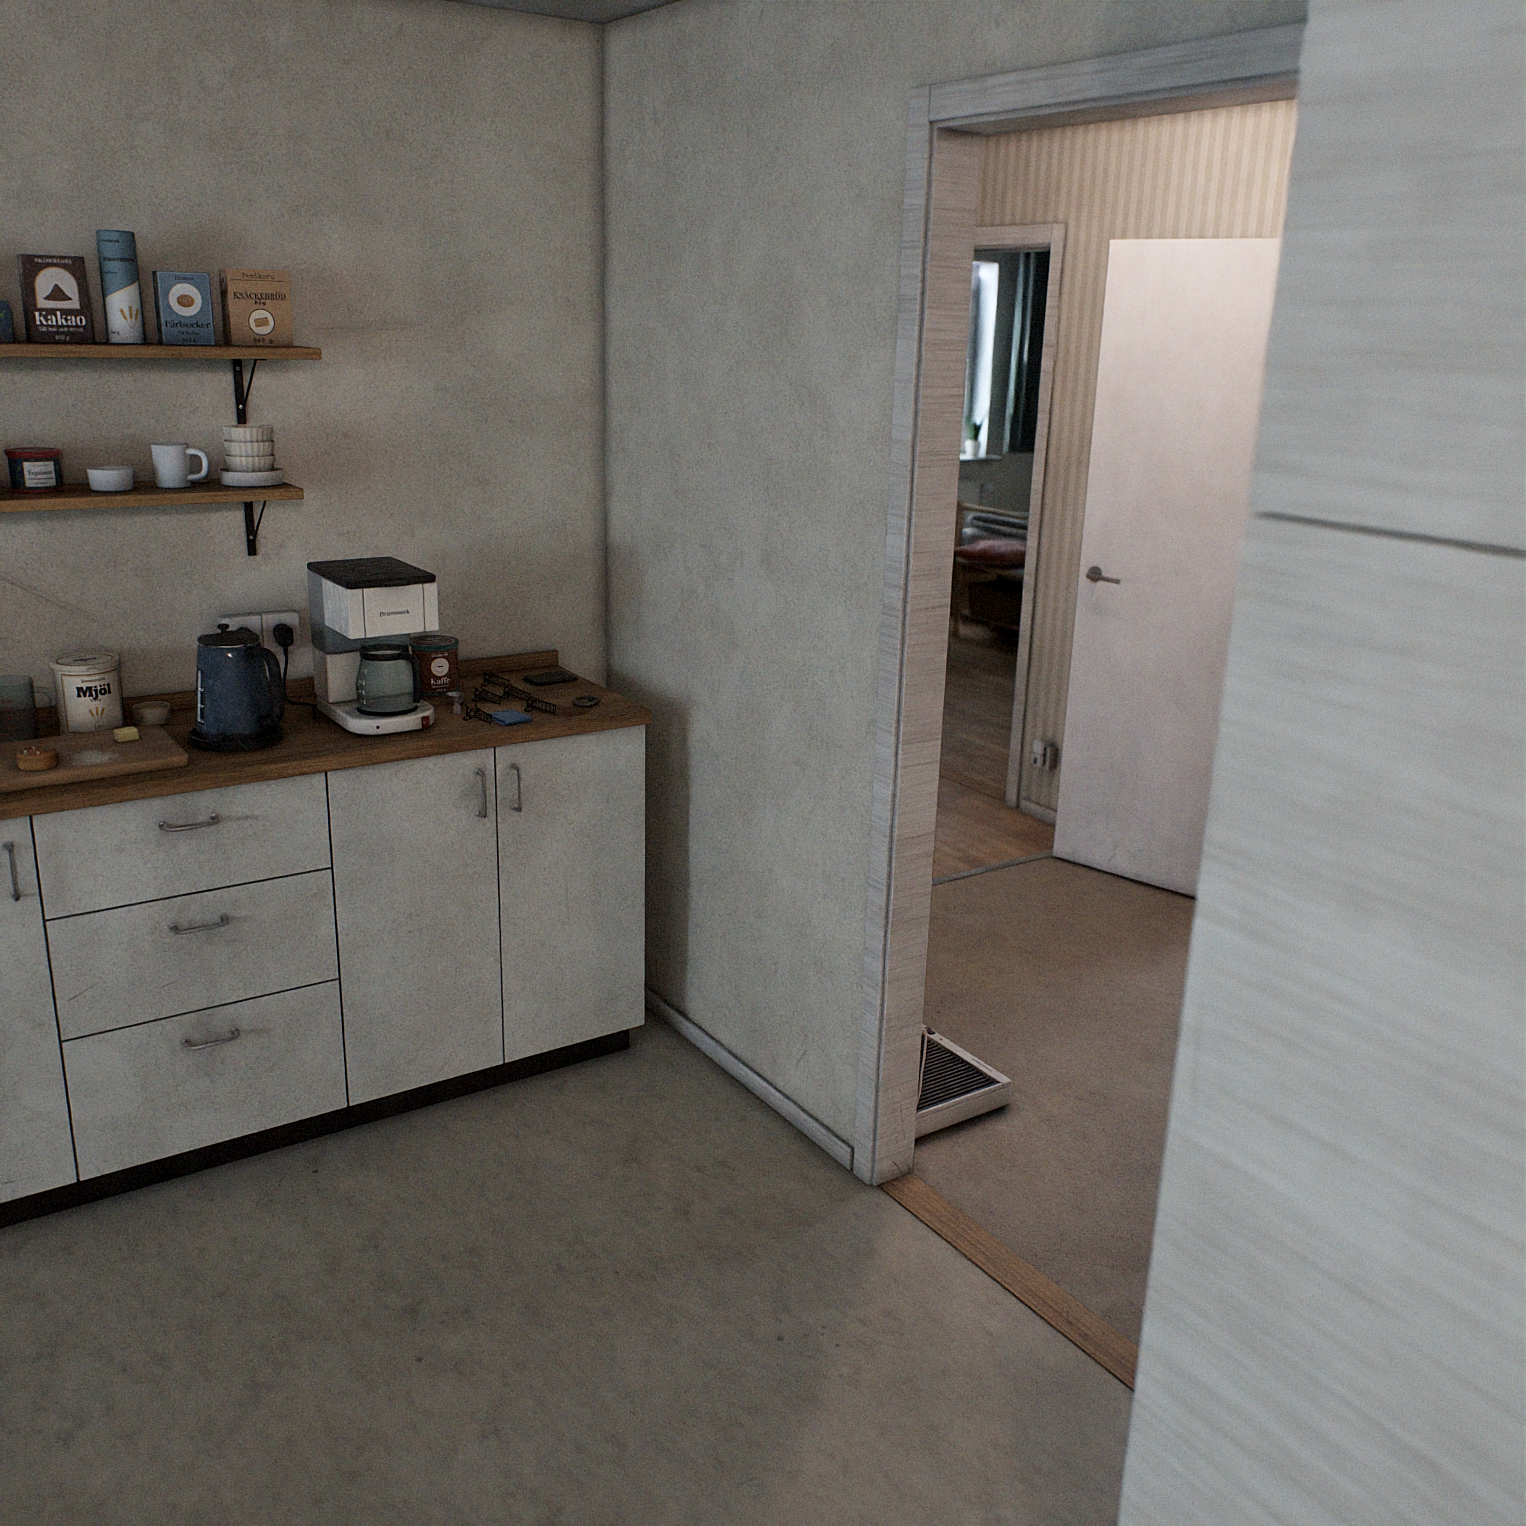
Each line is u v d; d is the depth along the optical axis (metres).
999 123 2.364
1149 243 4.292
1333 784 1.283
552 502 3.545
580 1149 3.159
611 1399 2.437
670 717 3.506
